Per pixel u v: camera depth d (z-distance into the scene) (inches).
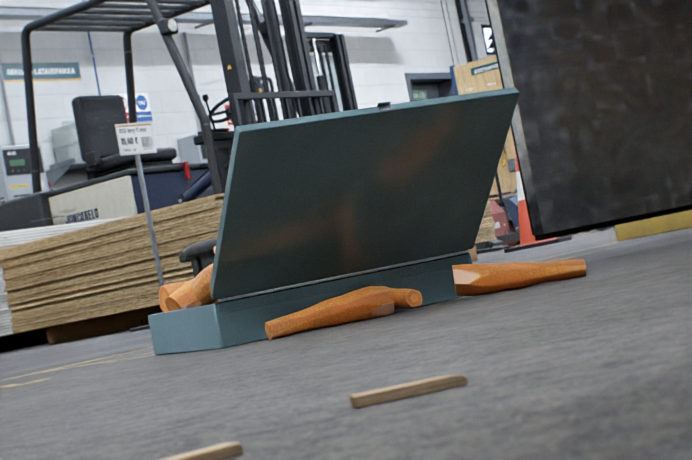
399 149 69.67
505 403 22.59
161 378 52.21
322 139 66.93
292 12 383.89
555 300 52.61
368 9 647.68
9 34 481.02
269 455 21.84
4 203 406.03
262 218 68.38
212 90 556.40
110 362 82.36
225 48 363.40
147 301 213.60
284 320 69.26
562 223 91.02
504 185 614.98
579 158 91.85
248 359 53.90
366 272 74.10
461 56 702.34
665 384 20.81
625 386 21.58
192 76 546.14
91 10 391.34
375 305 70.59
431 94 690.66
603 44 93.22
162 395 41.96
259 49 373.26
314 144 66.90
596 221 91.82
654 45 94.46
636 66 93.86
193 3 407.30
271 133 65.26
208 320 71.27
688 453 14.61
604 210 92.08
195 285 71.44
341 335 58.92
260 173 66.50
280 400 31.88
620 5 93.92
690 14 95.61
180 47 546.36
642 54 94.10
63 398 51.24
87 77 505.94
